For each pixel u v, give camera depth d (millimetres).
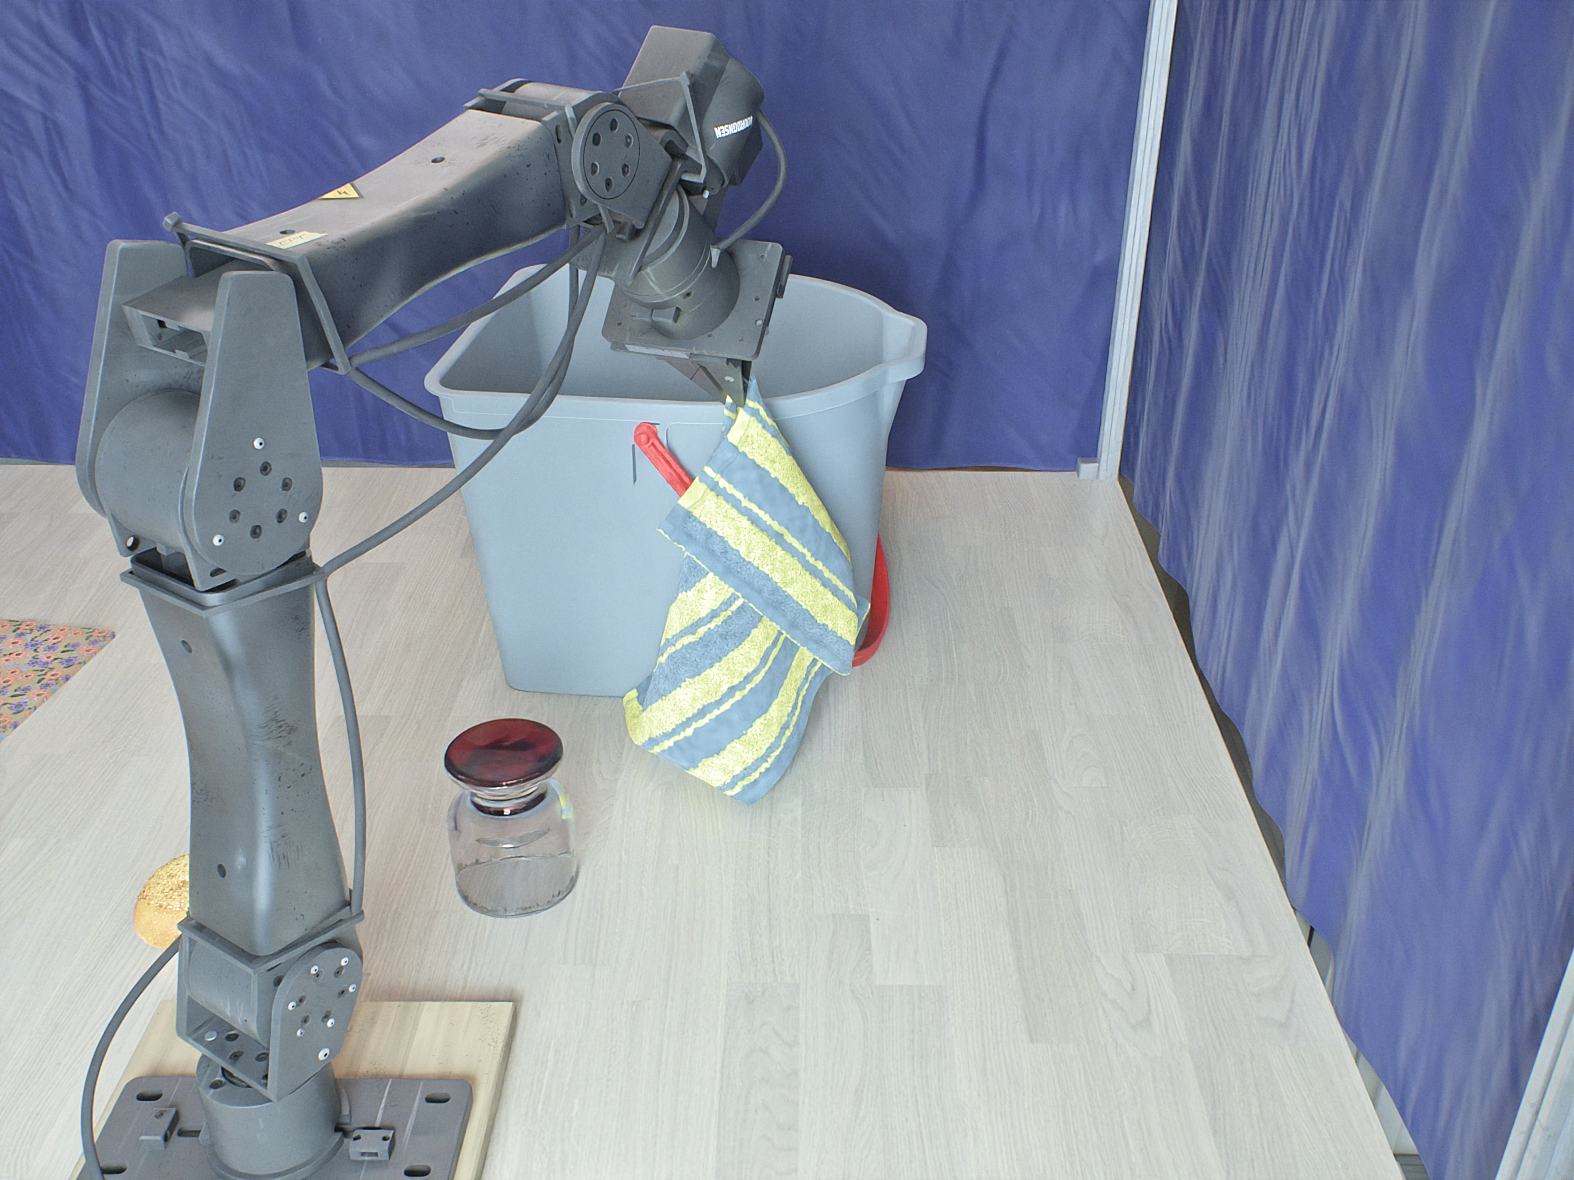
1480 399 746
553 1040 891
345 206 668
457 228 681
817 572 1060
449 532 1448
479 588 1354
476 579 1369
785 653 1082
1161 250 1415
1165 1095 855
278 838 695
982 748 1141
